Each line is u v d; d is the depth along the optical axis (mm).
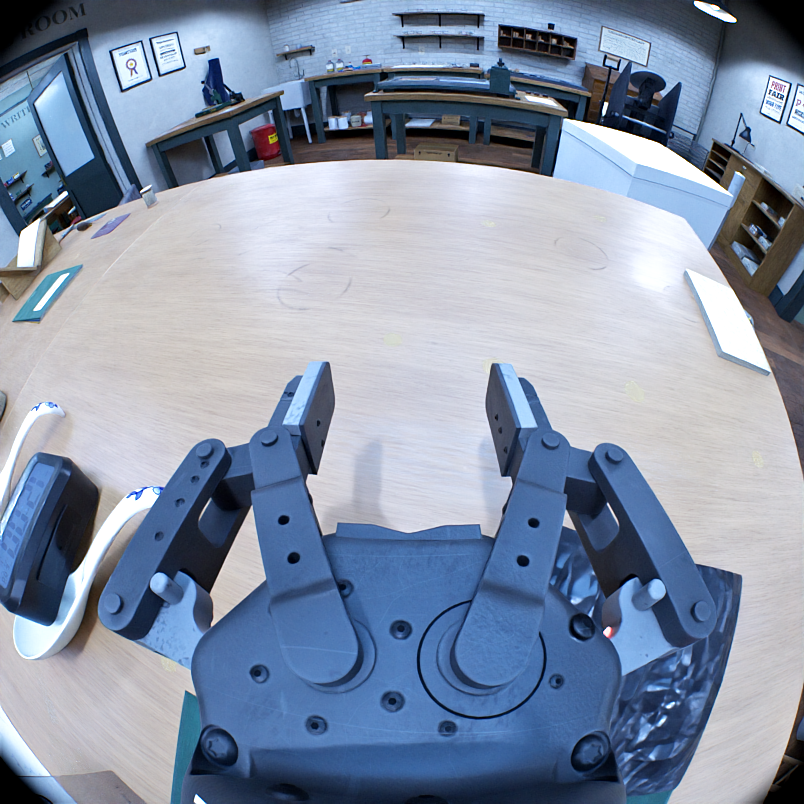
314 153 3016
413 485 198
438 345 253
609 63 1971
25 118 1406
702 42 1097
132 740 96
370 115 3020
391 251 322
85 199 1829
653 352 245
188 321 289
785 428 194
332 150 3018
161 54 1269
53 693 95
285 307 286
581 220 361
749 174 1377
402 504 193
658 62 1664
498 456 111
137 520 186
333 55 2589
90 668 120
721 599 129
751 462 183
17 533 118
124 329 296
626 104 1239
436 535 68
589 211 377
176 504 68
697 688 100
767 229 1525
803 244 1136
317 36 2344
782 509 156
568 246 325
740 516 163
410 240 332
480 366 242
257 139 2836
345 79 2504
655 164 741
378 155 1933
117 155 1505
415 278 297
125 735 96
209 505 91
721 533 160
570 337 254
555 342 252
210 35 1574
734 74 1076
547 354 246
